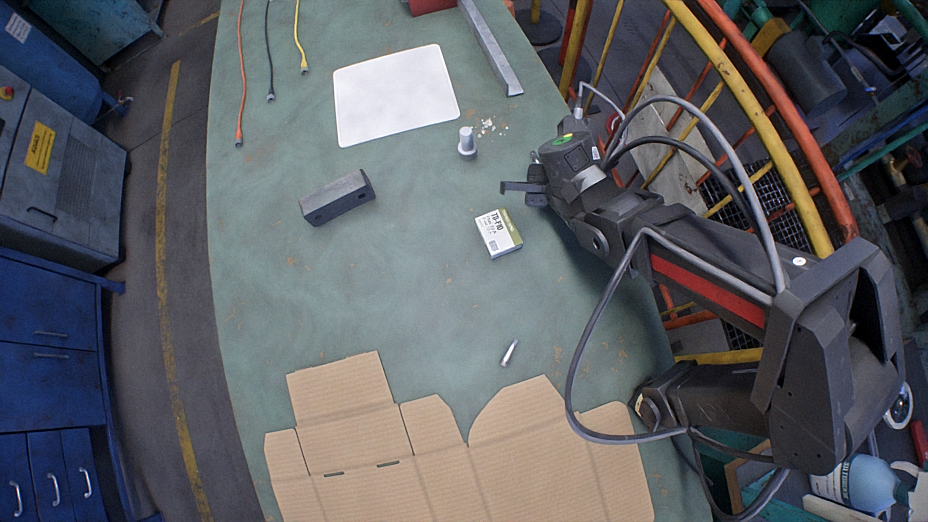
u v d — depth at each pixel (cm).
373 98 67.1
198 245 159.8
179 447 136.8
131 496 131.3
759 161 149.3
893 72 87.1
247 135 68.3
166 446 137.1
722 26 52.5
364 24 73.3
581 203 38.4
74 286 124.6
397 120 65.3
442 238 59.5
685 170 75.0
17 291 93.4
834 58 162.2
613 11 176.2
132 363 148.3
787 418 16.6
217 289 60.7
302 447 53.0
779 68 135.4
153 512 129.0
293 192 63.8
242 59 74.3
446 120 64.5
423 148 63.7
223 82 73.5
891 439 42.3
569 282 56.4
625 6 177.0
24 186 99.1
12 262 93.2
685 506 45.9
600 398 51.8
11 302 89.8
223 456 135.0
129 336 152.0
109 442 119.4
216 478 132.6
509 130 63.3
